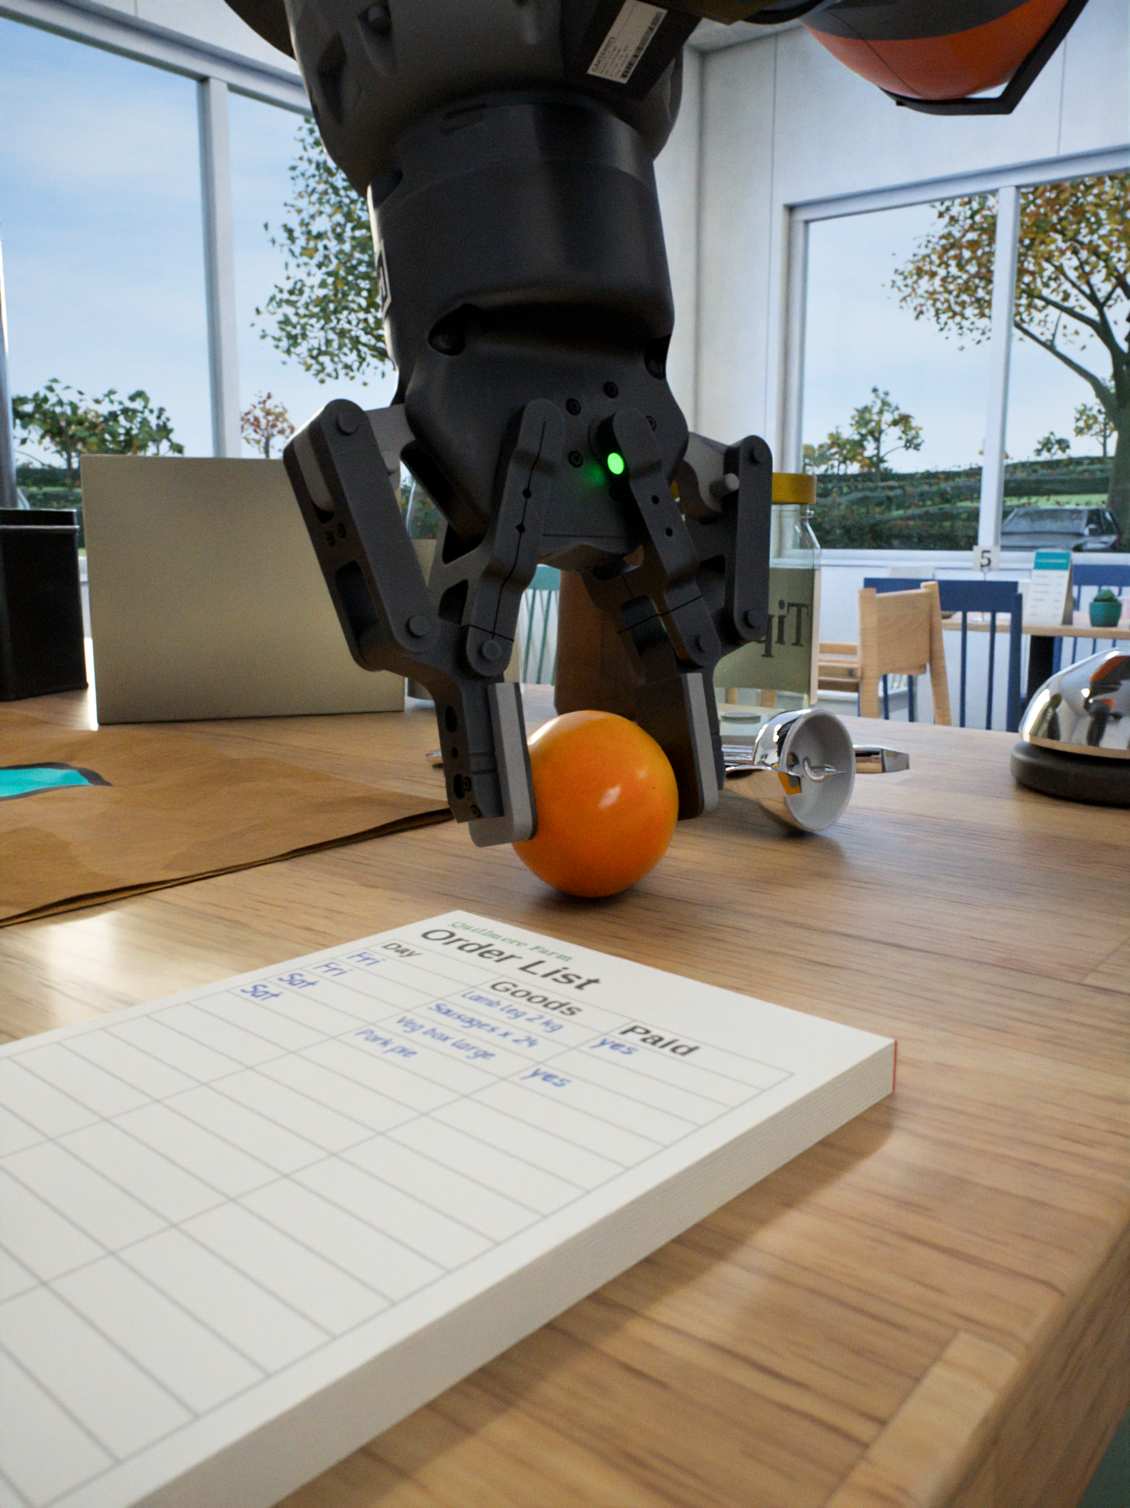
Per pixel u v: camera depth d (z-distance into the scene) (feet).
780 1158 0.599
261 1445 0.384
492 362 1.002
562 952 0.812
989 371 15.582
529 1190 0.520
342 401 0.921
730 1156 0.565
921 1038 0.752
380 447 0.961
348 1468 0.406
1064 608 11.230
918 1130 0.636
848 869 1.126
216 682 1.978
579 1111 0.591
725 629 1.115
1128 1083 0.692
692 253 17.531
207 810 1.307
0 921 0.961
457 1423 0.427
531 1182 0.526
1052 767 1.421
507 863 1.142
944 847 1.205
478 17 0.932
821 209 16.656
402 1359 0.460
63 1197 0.513
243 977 0.765
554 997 0.734
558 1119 0.583
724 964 0.879
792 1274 0.513
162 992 0.822
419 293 0.983
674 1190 0.578
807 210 16.779
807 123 16.394
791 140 16.562
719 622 1.115
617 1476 0.403
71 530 2.311
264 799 1.329
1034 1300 0.496
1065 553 11.066
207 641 1.963
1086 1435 0.549
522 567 0.969
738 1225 0.549
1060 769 1.411
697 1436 0.421
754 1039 0.675
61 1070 0.633
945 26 1.835
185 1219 0.497
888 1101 0.669
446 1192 0.518
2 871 1.045
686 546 1.062
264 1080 0.623
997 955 0.899
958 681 16.135
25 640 2.215
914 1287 0.504
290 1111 0.590
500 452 0.995
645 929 0.955
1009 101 2.116
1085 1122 0.646
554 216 0.956
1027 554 15.592
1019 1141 0.625
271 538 1.970
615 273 0.971
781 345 17.151
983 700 15.965
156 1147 0.555
